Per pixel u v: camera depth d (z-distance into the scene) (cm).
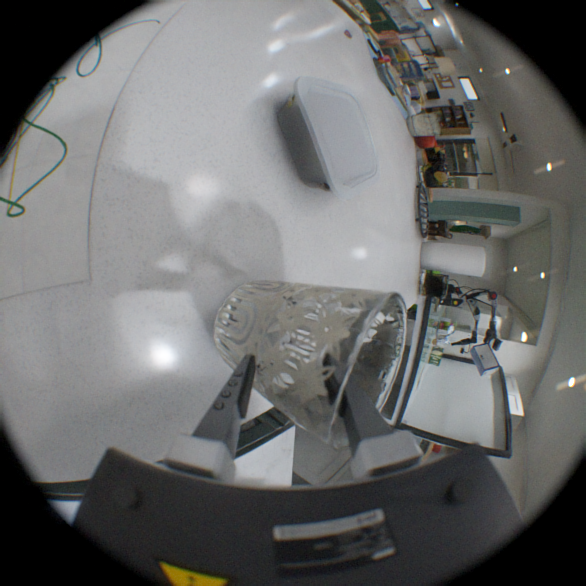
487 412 102.4
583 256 53.5
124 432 8.9
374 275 33.8
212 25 6.0
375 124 29.8
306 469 98.1
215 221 13.2
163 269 11.1
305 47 14.4
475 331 138.9
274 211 16.9
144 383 10.5
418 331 102.8
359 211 27.5
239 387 7.0
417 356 103.3
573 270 74.6
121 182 7.9
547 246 139.0
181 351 12.6
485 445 74.0
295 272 19.8
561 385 65.7
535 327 166.2
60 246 5.7
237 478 27.9
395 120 38.9
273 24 9.8
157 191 9.8
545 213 112.8
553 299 107.5
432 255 59.4
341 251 25.2
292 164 17.4
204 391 14.1
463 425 100.0
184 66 7.3
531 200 111.7
